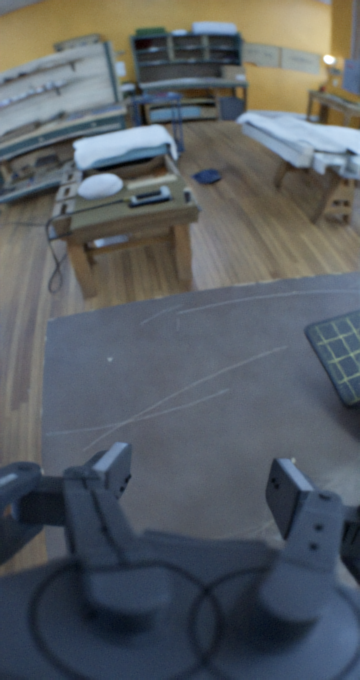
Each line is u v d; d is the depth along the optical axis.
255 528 0.413
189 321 0.645
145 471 0.491
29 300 2.003
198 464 0.486
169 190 1.451
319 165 1.563
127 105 2.471
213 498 0.451
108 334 0.655
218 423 0.520
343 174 1.586
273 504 0.106
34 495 0.080
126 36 2.743
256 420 0.512
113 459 0.107
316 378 0.534
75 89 2.172
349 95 2.379
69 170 1.843
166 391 0.566
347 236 1.997
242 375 0.562
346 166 1.638
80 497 0.064
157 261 2.026
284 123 1.971
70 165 1.912
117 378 0.595
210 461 0.486
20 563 1.106
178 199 1.385
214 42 2.879
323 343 0.569
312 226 2.091
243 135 3.453
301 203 2.292
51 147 4.163
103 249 1.798
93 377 0.603
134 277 1.968
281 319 0.618
